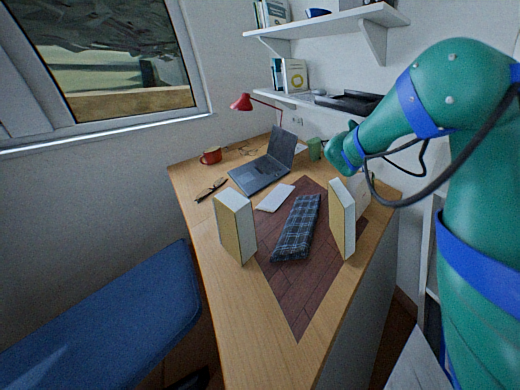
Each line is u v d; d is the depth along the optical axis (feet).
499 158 0.524
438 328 2.208
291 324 1.517
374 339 2.508
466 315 0.422
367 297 2.102
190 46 3.769
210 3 3.762
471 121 0.442
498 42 1.763
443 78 0.452
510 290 0.388
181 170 3.444
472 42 0.425
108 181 3.171
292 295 1.664
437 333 2.176
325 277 1.769
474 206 0.508
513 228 0.447
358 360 2.080
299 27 2.497
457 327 0.440
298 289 1.697
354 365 1.996
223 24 3.963
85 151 2.973
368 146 0.850
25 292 2.961
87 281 3.285
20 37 2.698
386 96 0.698
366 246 2.026
